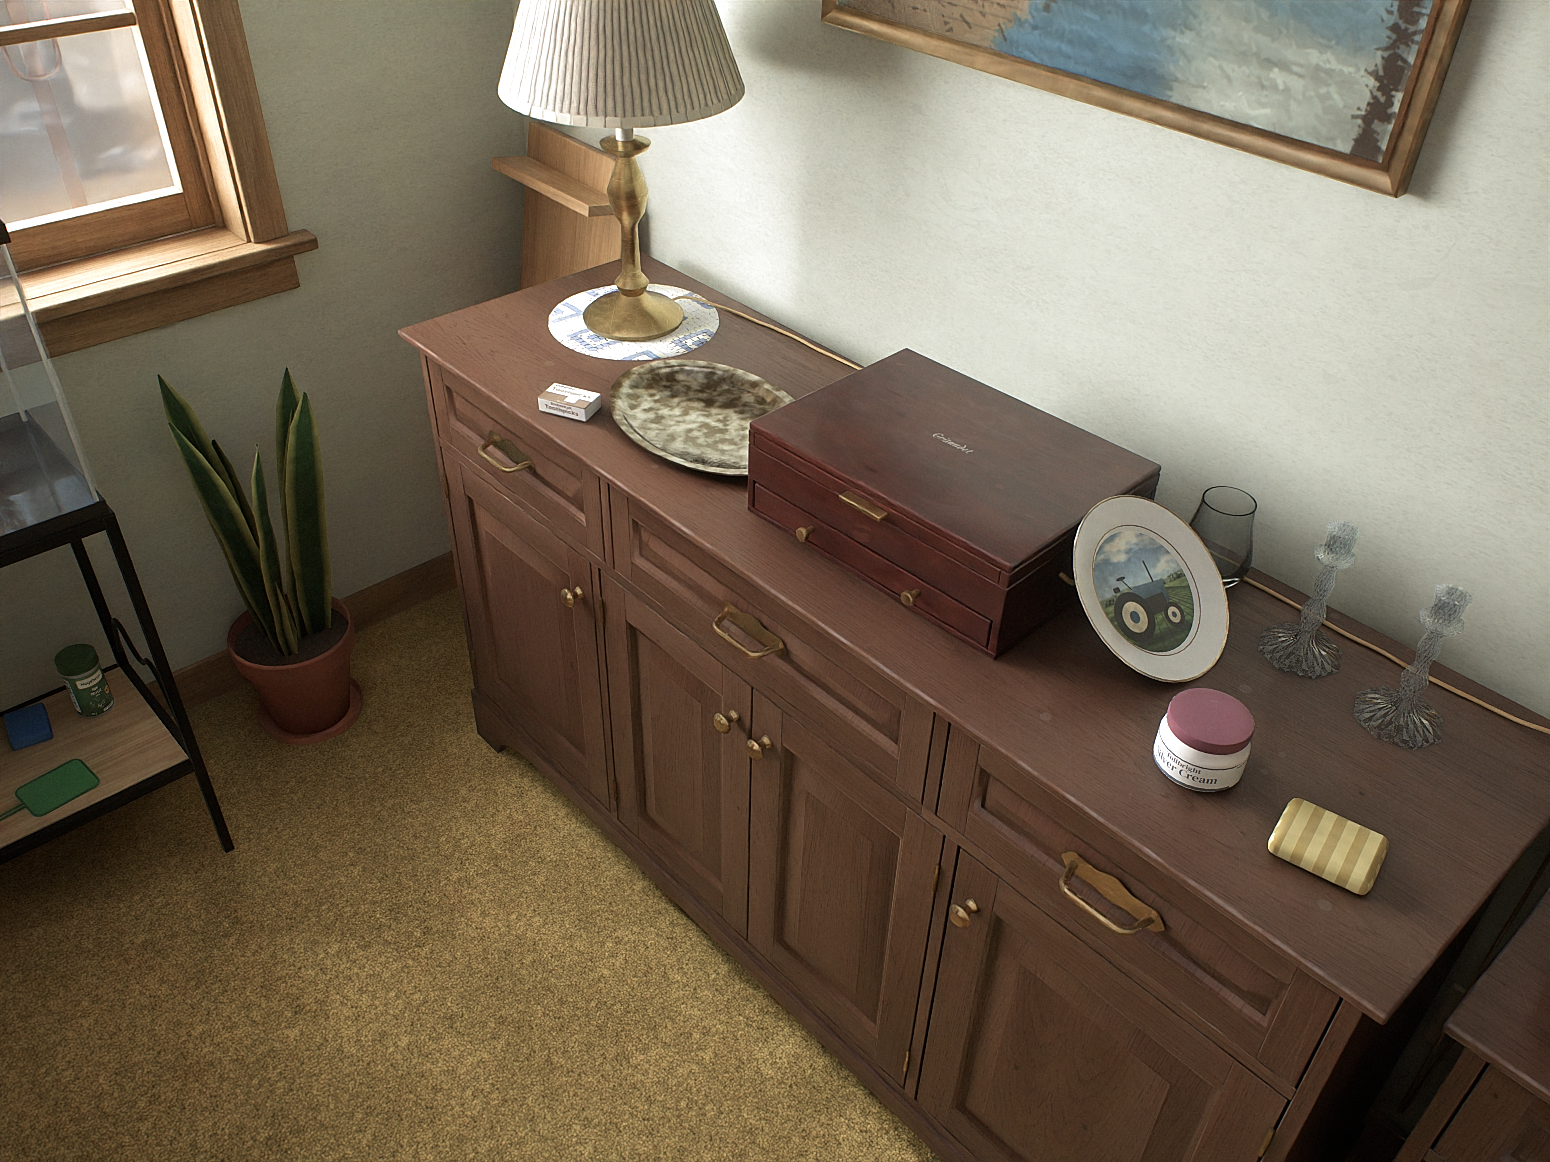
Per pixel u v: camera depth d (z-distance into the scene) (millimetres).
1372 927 1079
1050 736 1251
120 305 1999
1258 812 1179
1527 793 1208
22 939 2022
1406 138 1199
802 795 1606
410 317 2381
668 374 1791
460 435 1931
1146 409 1569
